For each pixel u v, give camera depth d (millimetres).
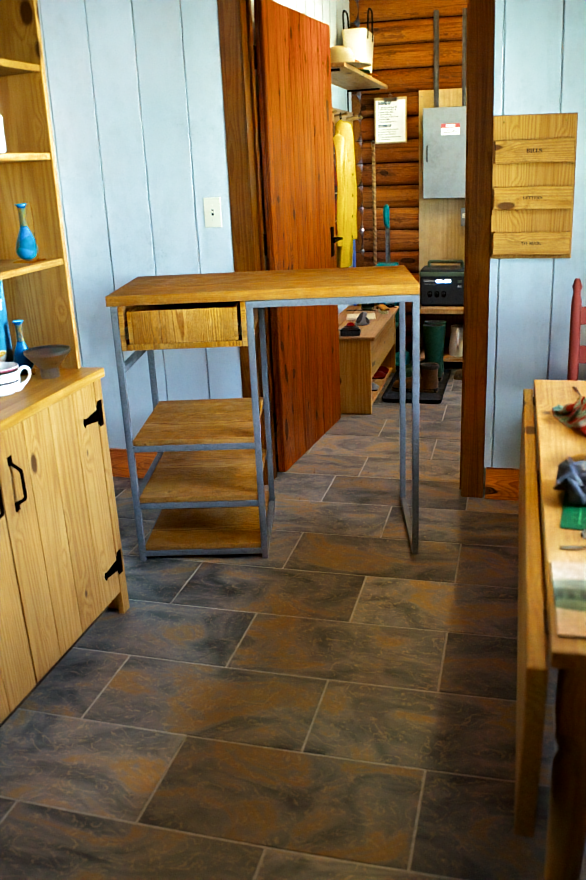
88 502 2367
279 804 1802
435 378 4896
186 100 3170
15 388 2133
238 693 2199
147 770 1923
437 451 3950
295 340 3746
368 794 1819
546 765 1877
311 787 1849
